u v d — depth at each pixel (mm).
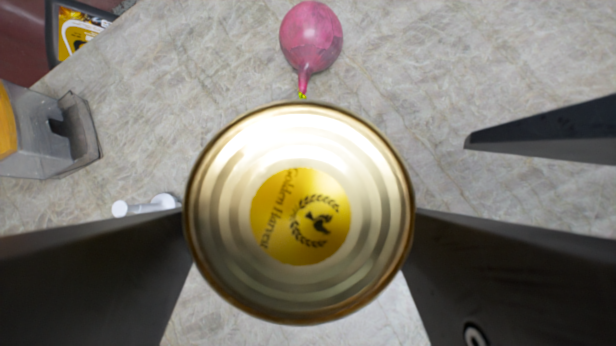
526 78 259
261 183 77
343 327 254
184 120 311
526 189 246
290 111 74
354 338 251
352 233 80
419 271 74
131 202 307
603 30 254
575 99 250
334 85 288
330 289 82
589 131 63
